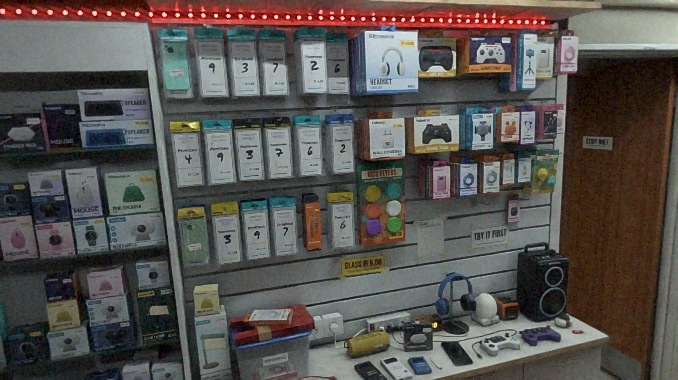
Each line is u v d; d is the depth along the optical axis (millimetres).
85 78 1409
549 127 1806
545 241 2078
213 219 1523
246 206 1555
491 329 1872
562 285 1900
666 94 2370
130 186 1364
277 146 1550
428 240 1881
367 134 1576
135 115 1335
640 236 2595
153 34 1429
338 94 1659
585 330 1828
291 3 1407
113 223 1365
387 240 1765
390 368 1593
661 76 2386
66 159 1430
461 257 1963
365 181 1693
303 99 1622
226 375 1597
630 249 2665
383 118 1577
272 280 1700
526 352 1685
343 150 1613
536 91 1925
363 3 1449
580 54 2033
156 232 1407
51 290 1349
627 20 1987
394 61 1502
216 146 1468
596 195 2859
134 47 1287
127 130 1331
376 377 1542
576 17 1901
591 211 2909
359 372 1589
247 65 1464
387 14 1628
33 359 1361
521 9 1648
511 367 1668
